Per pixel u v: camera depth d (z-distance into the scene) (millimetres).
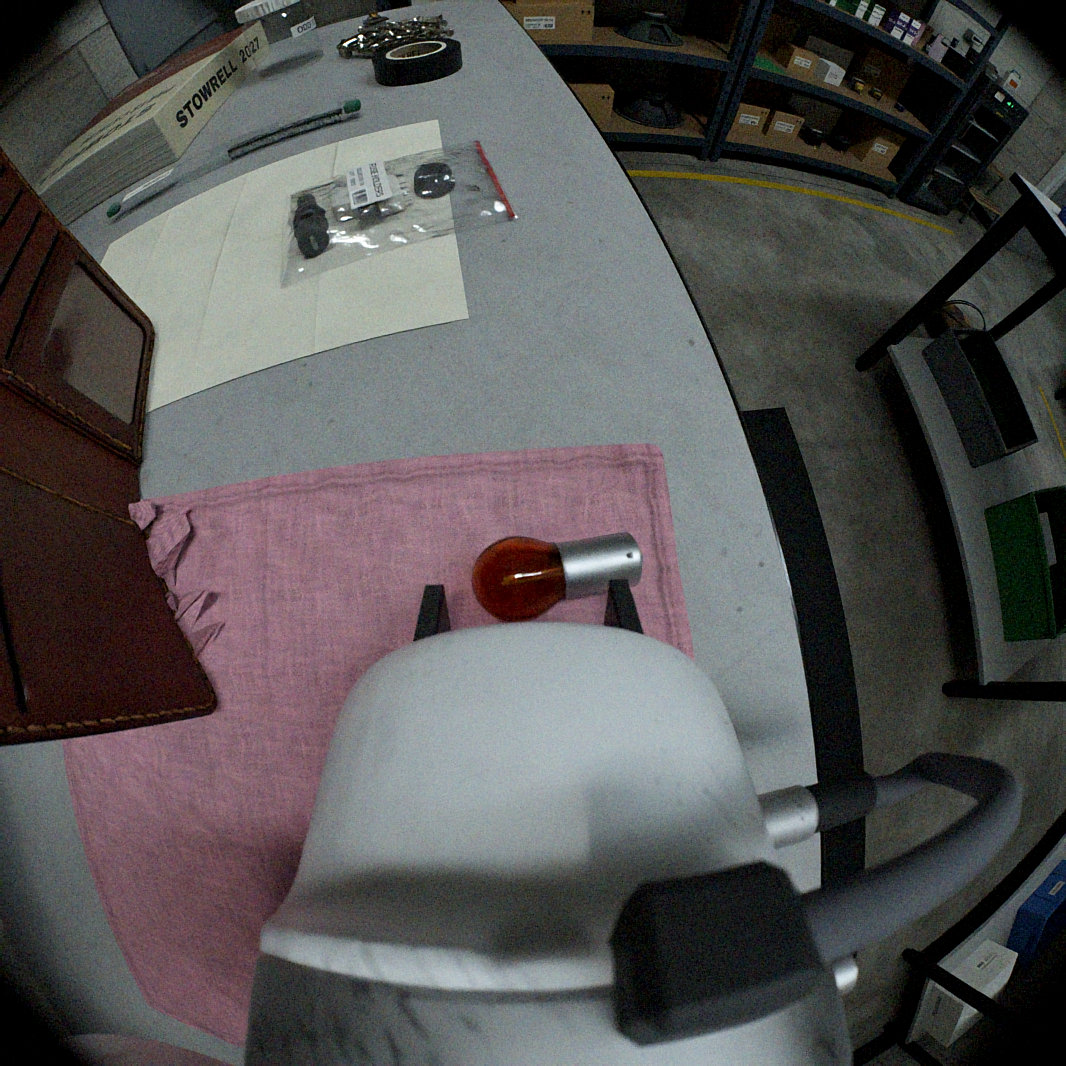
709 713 64
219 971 93
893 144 1180
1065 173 699
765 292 1223
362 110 195
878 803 59
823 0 594
